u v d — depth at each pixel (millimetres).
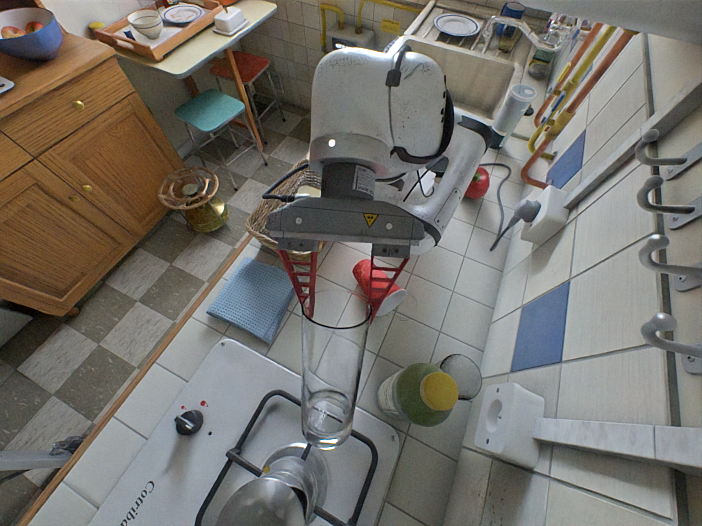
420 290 622
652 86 396
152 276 1560
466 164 453
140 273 1567
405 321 588
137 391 511
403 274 640
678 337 220
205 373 520
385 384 434
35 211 1100
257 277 614
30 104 972
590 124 523
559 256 431
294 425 485
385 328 579
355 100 230
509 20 824
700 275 219
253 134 1763
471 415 494
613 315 281
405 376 319
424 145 265
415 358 552
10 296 1133
